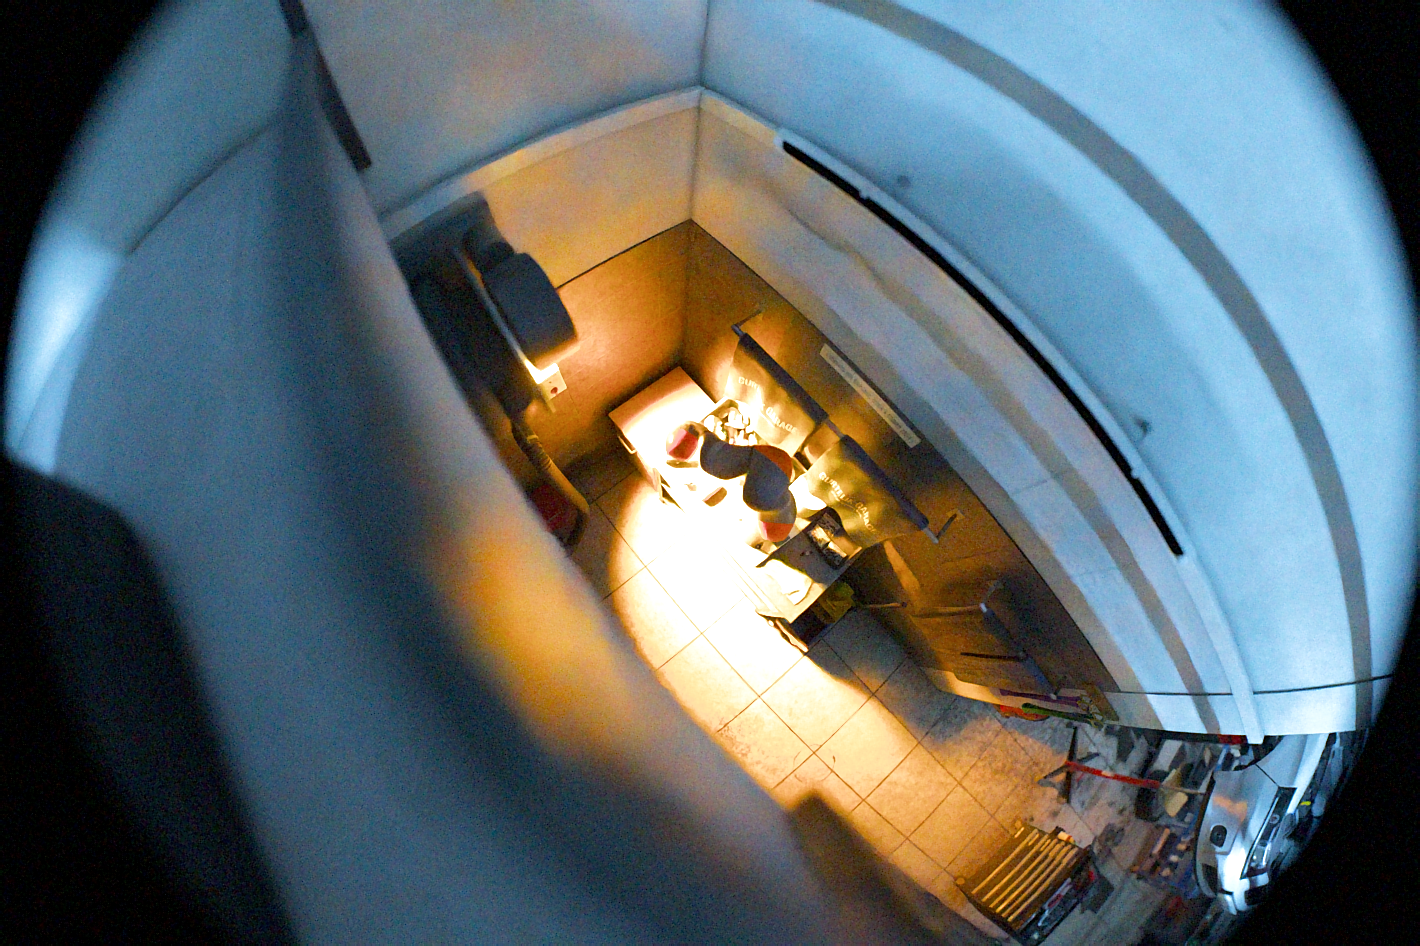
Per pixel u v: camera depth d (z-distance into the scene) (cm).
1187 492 63.7
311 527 6.0
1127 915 143.2
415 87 59.3
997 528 131.2
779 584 201.4
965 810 225.3
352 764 14.6
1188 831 143.5
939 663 236.6
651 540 289.5
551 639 7.9
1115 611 98.5
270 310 7.7
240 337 23.5
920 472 151.2
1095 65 36.4
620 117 101.1
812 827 25.7
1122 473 70.6
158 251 27.4
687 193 153.4
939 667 240.1
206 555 16.9
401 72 54.1
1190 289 46.0
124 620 8.4
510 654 5.8
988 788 232.4
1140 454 72.6
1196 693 72.8
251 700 14.2
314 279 8.1
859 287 122.5
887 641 276.4
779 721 250.5
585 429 254.4
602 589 273.6
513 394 98.0
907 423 141.7
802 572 204.0
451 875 13.1
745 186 130.7
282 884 8.8
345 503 6.3
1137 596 88.3
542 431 219.8
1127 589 91.2
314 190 9.6
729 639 269.4
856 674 266.2
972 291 80.0
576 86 86.9
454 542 6.6
